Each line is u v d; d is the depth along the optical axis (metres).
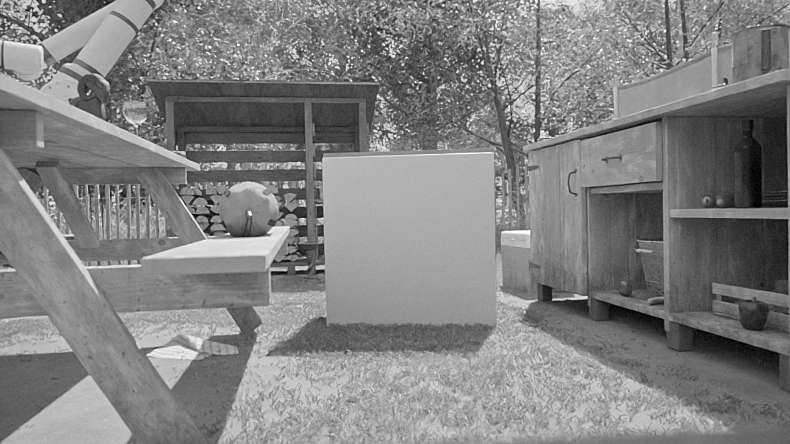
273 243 1.285
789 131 1.560
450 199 2.573
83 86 1.559
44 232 1.078
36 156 1.944
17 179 1.071
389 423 1.396
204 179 5.173
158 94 4.658
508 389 1.625
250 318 2.536
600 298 2.575
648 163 2.141
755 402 1.506
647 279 2.429
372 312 2.626
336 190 2.632
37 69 2.209
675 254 2.095
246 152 5.229
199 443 1.129
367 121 5.294
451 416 1.423
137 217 5.338
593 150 2.541
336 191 2.632
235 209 1.603
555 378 1.743
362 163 2.615
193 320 2.804
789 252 1.569
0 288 1.095
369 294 2.626
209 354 2.158
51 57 2.331
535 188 3.180
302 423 1.392
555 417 1.411
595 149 2.523
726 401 1.497
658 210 2.716
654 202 2.712
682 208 2.096
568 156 2.780
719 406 1.482
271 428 1.369
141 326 2.717
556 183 2.916
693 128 2.099
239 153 5.219
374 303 2.624
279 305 3.188
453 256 2.578
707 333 2.299
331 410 1.513
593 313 2.657
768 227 2.155
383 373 1.830
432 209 2.583
